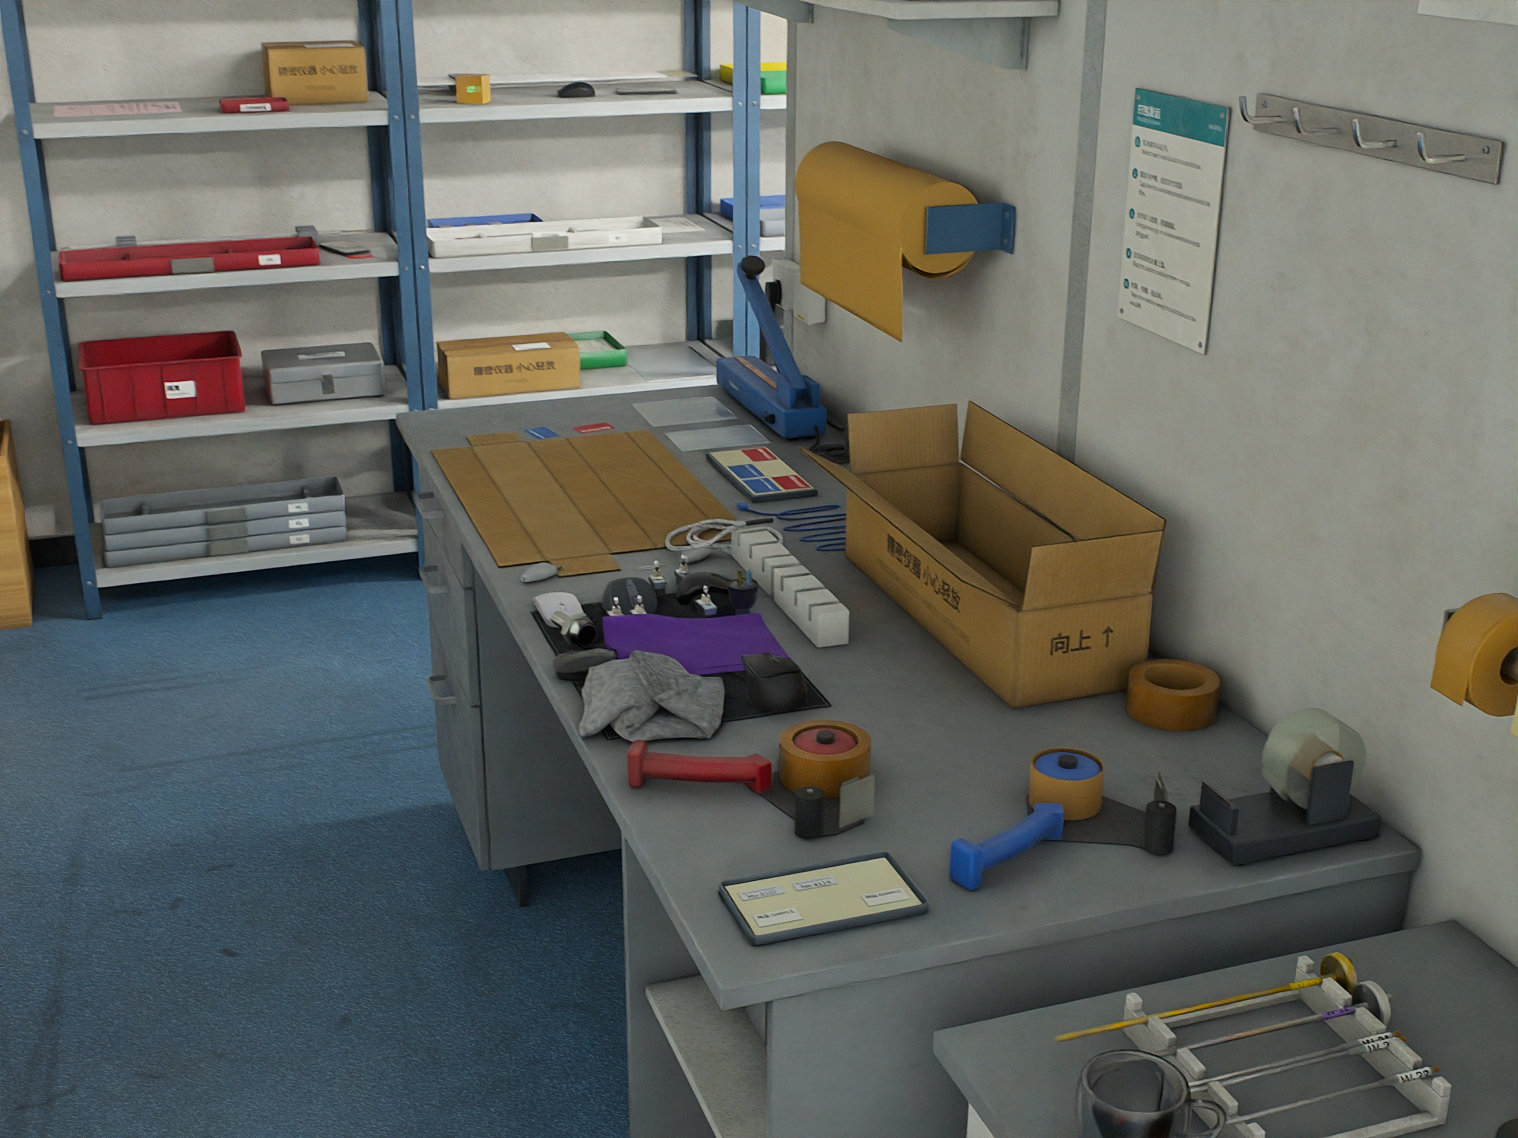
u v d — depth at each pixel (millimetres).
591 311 5265
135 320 4849
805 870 1858
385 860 3528
